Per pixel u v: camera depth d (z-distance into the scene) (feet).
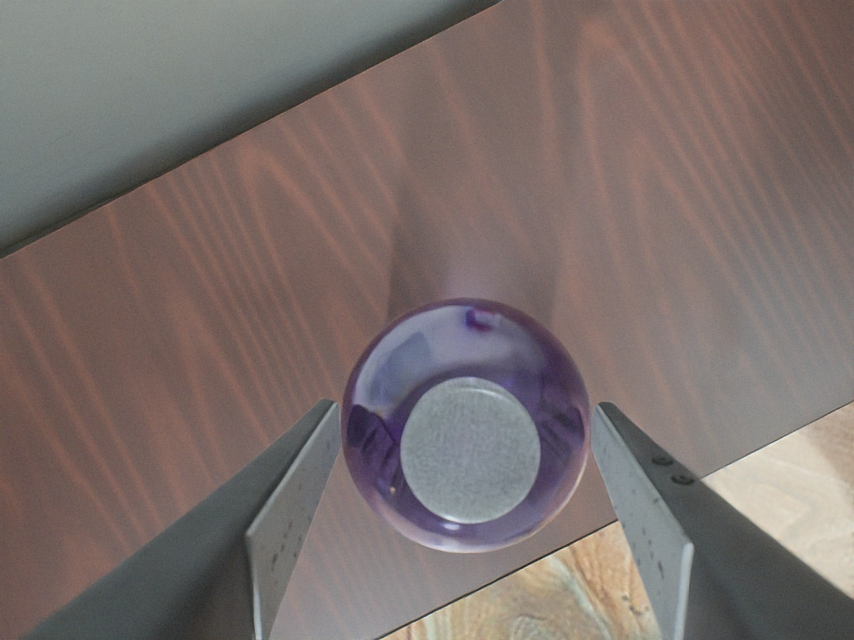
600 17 0.834
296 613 0.823
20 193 2.667
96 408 0.838
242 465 0.831
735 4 0.830
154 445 0.834
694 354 0.818
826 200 0.819
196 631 0.236
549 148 0.831
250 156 0.842
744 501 0.808
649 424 0.817
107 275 0.843
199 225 0.841
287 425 0.830
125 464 0.835
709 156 0.825
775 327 0.817
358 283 0.833
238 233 0.839
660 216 0.825
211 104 2.696
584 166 0.829
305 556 0.825
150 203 0.844
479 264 0.829
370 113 0.839
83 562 0.833
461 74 0.837
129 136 2.637
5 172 2.461
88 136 2.492
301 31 2.475
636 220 0.825
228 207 0.841
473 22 0.839
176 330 0.838
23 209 2.812
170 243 0.842
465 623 0.814
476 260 0.830
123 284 0.842
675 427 0.816
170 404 0.835
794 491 0.807
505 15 0.838
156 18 2.017
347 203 0.837
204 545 0.272
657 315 0.821
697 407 0.816
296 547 0.362
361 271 0.833
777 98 0.825
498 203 0.831
